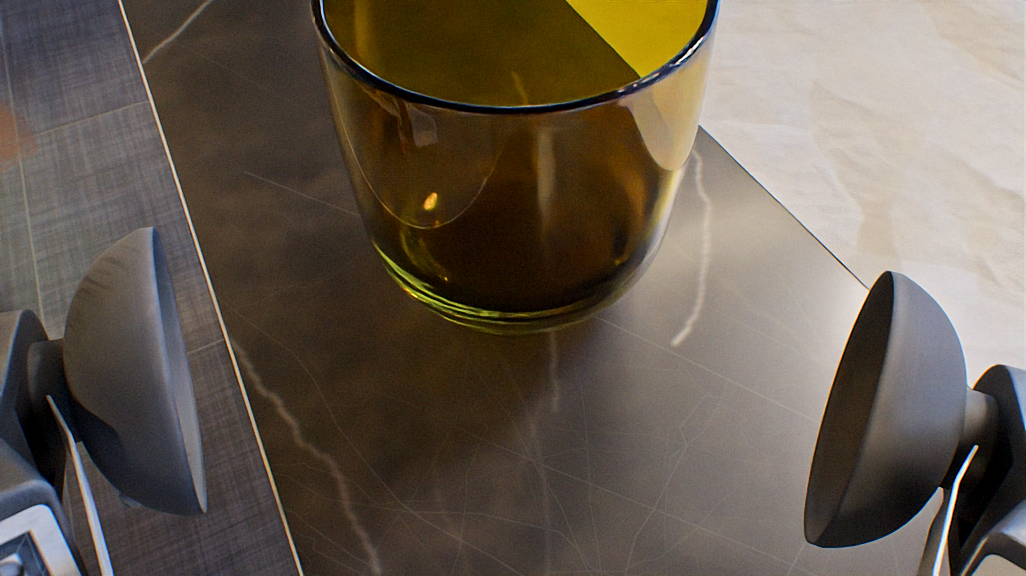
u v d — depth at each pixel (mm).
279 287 198
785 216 209
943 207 210
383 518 161
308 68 254
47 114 1358
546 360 183
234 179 223
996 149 223
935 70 245
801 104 237
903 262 198
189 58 259
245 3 278
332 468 168
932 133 228
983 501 91
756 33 259
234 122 238
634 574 153
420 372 182
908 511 88
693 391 177
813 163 221
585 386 179
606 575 153
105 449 84
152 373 81
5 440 75
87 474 942
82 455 957
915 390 83
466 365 183
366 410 176
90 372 82
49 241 1175
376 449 170
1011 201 210
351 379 181
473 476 166
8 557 67
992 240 202
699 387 178
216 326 1072
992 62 247
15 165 1280
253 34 266
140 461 83
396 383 180
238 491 924
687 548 156
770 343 185
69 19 1534
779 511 160
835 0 270
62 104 1374
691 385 178
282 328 191
